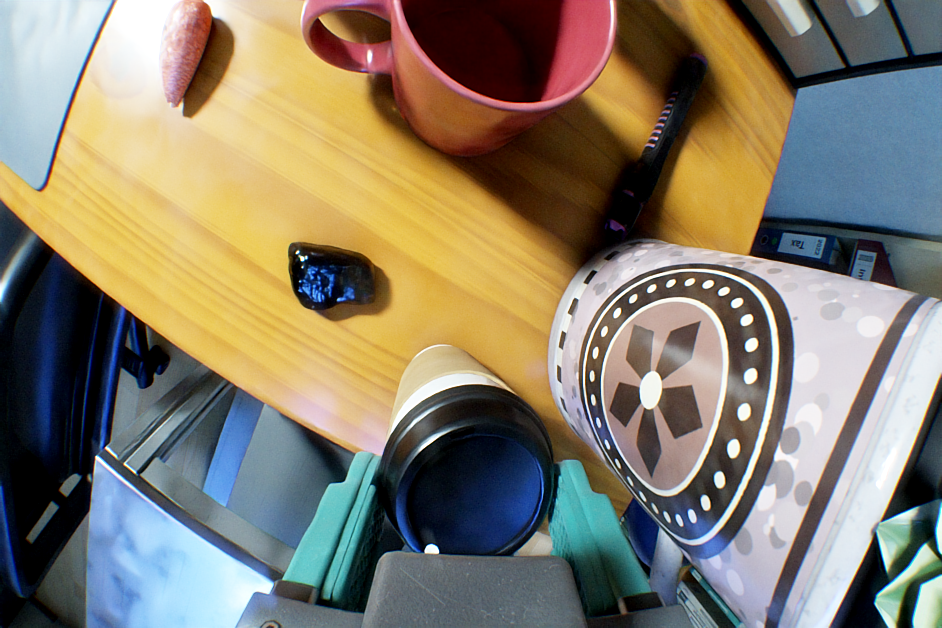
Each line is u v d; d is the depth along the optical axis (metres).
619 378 0.163
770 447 0.085
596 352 0.184
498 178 0.216
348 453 0.750
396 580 0.052
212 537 0.275
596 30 0.128
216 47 0.169
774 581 0.074
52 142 0.147
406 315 0.221
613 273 0.201
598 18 0.126
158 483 0.274
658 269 0.173
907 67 0.133
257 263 0.199
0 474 0.180
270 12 0.172
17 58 0.121
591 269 0.221
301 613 0.065
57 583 0.869
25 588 0.213
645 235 0.241
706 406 0.112
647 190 0.214
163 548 0.259
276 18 0.174
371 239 0.209
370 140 0.199
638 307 0.166
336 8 0.114
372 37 0.188
